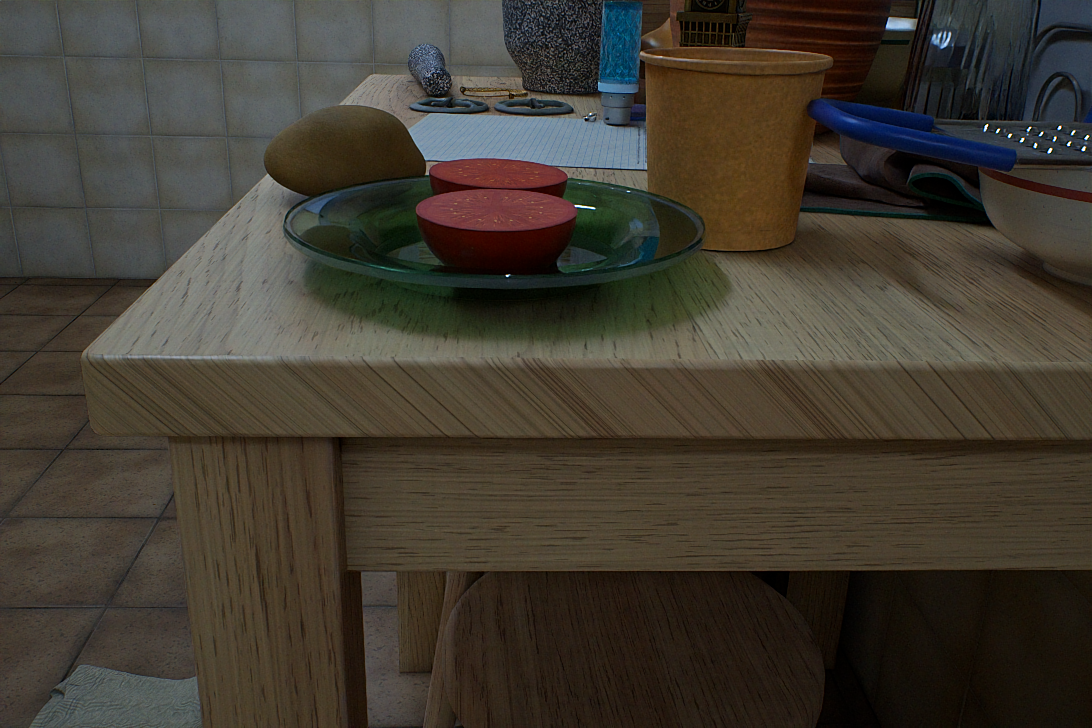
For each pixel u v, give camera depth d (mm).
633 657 679
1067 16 732
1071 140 441
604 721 619
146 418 347
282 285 415
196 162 2778
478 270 389
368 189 535
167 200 2812
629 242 492
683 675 662
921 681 1150
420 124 806
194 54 2675
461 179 454
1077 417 362
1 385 2171
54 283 2828
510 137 760
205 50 2672
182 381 342
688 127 462
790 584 1371
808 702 638
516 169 480
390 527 412
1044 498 421
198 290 406
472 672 656
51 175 2773
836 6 729
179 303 391
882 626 1266
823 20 731
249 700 416
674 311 397
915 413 359
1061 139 438
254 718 419
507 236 377
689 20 546
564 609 726
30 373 2235
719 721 621
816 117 438
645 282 432
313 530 388
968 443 410
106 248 2854
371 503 408
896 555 428
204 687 413
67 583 1507
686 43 553
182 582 1517
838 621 1340
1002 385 356
